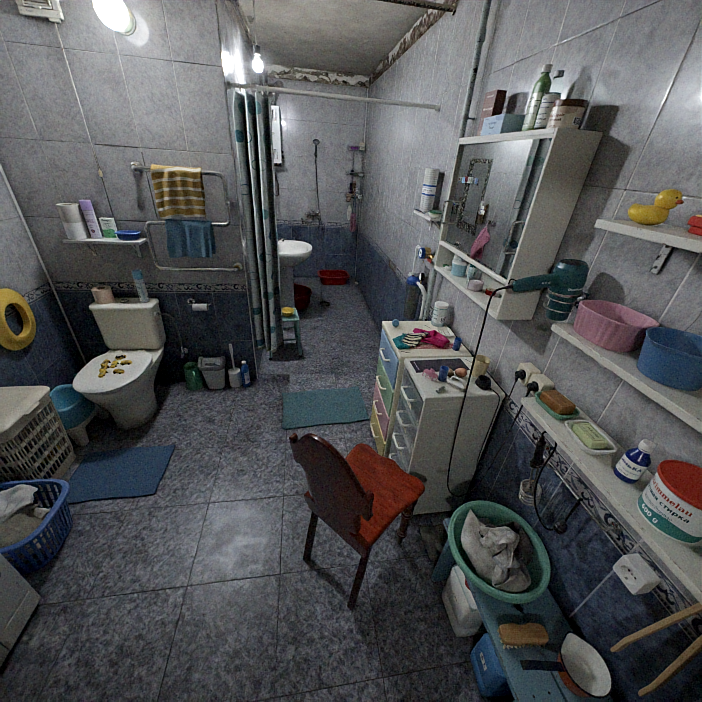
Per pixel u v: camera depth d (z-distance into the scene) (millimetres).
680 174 741
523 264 1104
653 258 801
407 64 2567
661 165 780
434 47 2057
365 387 2764
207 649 1252
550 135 928
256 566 1514
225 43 1782
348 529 1180
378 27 2515
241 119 1879
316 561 1550
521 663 910
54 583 1403
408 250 2631
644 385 671
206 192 1997
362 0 2108
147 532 1613
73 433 1990
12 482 1528
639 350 802
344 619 1362
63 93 1674
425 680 1217
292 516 1735
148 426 2219
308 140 4225
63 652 1217
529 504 1183
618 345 773
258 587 1441
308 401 2549
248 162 2052
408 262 2637
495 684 1110
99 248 2069
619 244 886
